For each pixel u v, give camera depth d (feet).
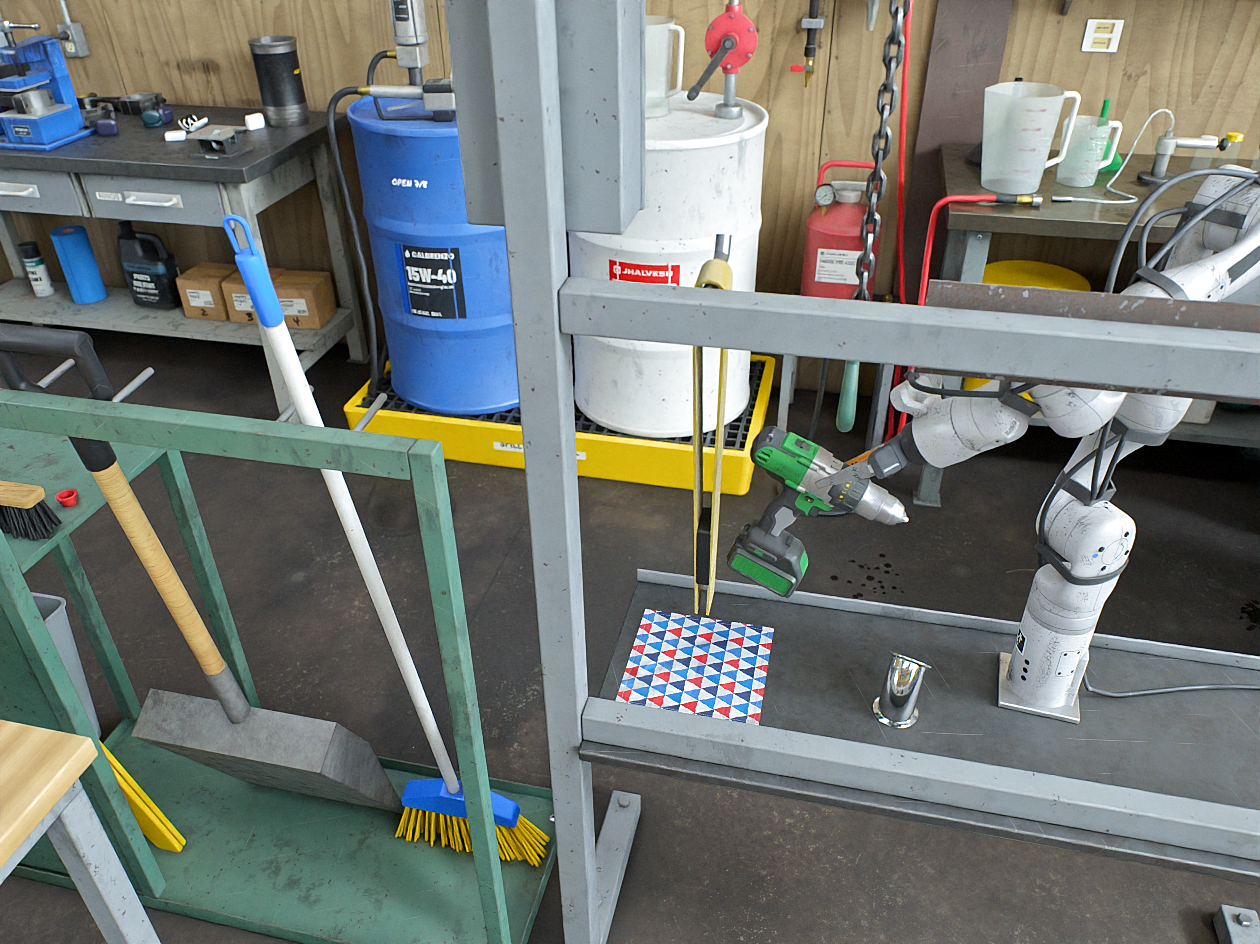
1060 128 9.190
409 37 9.198
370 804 6.355
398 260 9.239
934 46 8.968
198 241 12.133
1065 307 3.007
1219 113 8.821
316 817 6.501
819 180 9.413
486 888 4.982
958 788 4.078
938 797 4.135
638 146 3.293
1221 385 2.896
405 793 5.971
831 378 11.160
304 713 7.302
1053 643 4.355
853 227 9.114
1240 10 8.364
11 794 3.424
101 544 9.064
